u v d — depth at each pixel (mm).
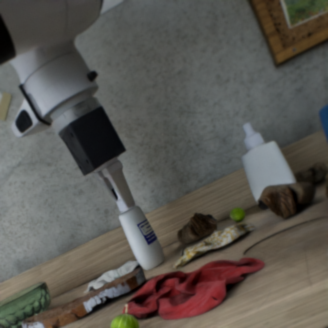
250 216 581
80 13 402
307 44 619
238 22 635
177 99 665
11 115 693
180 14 640
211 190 671
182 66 654
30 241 734
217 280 311
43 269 724
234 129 666
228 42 641
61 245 731
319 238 316
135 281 449
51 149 698
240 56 644
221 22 637
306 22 618
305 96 647
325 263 257
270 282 271
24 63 467
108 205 709
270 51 639
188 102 664
